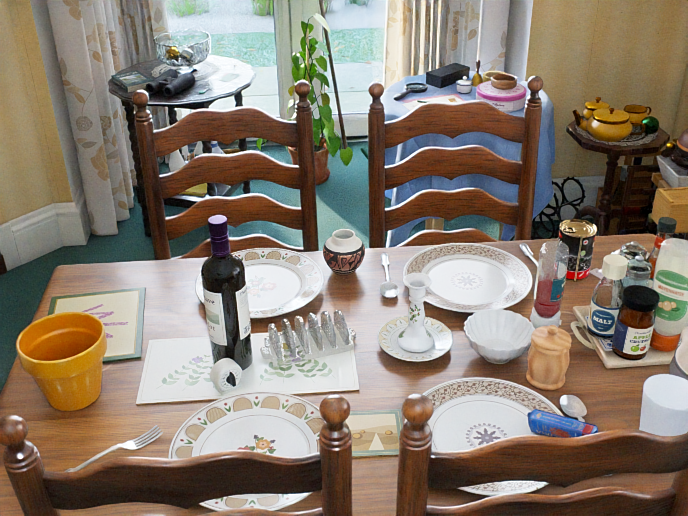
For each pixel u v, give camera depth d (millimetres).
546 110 2804
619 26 3088
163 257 2083
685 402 1225
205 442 1299
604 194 3111
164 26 3694
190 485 1000
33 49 2966
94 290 1702
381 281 1712
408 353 1488
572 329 1527
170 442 1315
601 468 1031
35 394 1422
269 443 1296
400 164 2032
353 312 1617
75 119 3153
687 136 2682
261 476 1012
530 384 1421
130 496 1009
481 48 3257
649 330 1417
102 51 3246
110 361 1494
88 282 1729
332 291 1683
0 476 1258
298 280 1705
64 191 3267
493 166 2053
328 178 3877
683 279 1385
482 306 1595
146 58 3746
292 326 1580
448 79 3031
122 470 979
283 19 3926
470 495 1209
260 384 1428
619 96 3237
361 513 1185
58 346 1420
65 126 3244
